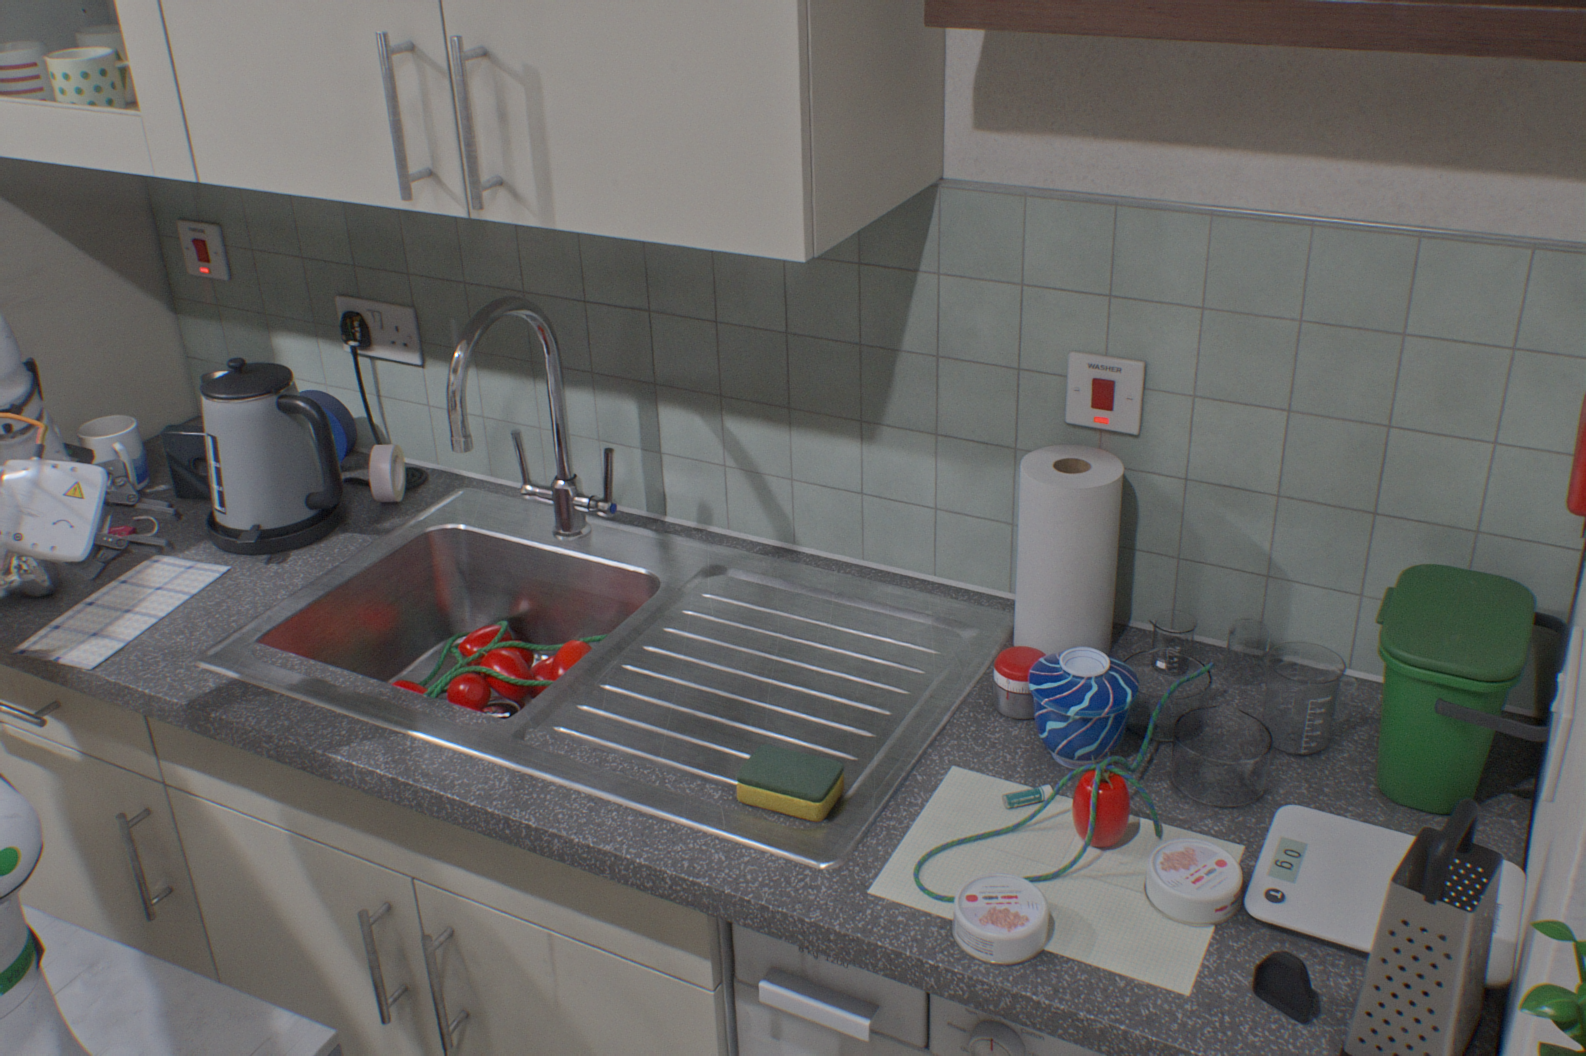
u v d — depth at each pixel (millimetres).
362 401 2251
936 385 1770
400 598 2033
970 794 1509
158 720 1817
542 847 1498
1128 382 1644
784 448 1915
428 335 2128
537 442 2116
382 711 1670
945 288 1711
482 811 1520
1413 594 1474
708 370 1920
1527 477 1495
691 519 2041
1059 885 1387
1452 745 1411
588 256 1933
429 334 2126
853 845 1442
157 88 1713
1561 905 917
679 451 2000
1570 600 1527
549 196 1514
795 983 1483
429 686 2023
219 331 2338
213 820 1855
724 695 1686
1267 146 1487
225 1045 1437
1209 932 1327
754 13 1321
